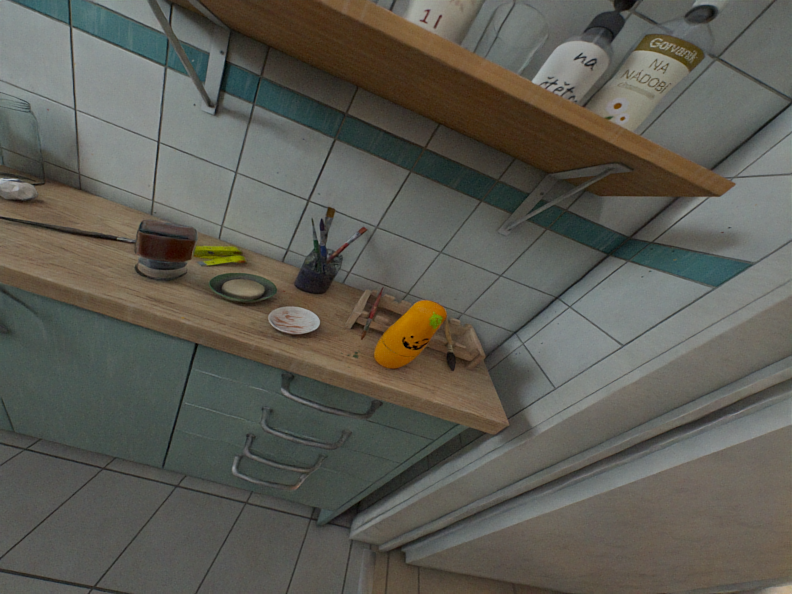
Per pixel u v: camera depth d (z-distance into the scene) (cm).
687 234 40.0
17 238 33.8
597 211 47.2
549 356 49.8
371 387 35.0
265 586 60.6
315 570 65.9
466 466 50.8
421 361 42.9
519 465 46.7
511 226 48.1
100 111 45.4
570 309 51.9
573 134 27.1
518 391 51.6
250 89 42.0
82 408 51.4
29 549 53.4
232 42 39.1
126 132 46.8
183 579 57.2
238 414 48.0
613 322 42.4
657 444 40.4
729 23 34.0
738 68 36.1
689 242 39.0
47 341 41.5
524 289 56.6
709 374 32.3
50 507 59.3
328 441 50.3
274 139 45.4
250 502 73.1
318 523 73.5
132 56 41.0
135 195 52.8
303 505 77.0
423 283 57.9
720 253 34.7
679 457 38.6
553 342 50.9
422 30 22.8
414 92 33.4
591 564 65.2
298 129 44.3
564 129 26.8
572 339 47.5
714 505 44.6
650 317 37.8
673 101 38.6
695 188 27.9
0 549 52.2
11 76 43.7
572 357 45.3
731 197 37.5
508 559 66.5
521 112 27.0
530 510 52.5
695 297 34.3
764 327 28.3
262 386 43.0
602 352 41.1
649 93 30.0
